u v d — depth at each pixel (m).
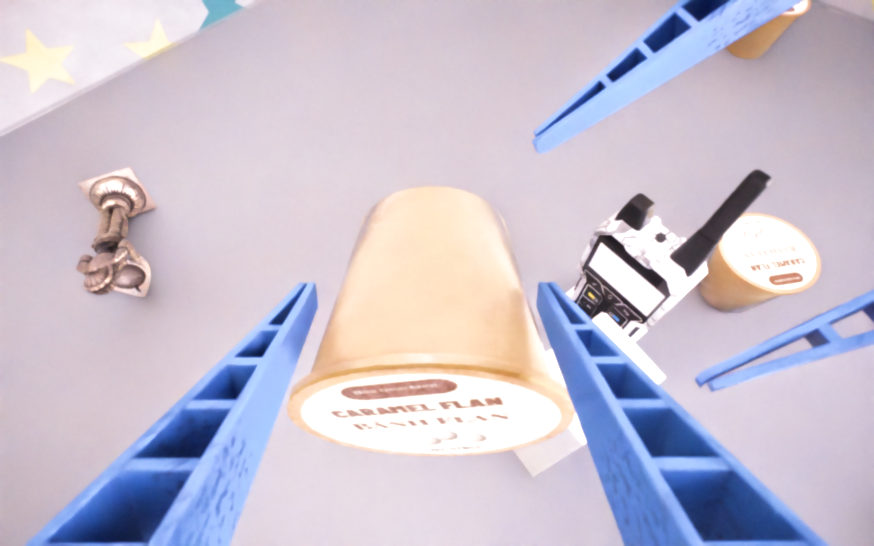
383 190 0.459
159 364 0.374
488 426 0.117
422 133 0.497
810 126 0.488
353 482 0.326
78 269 0.347
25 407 0.359
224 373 0.079
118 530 0.058
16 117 0.513
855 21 0.577
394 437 0.127
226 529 0.063
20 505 0.324
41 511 0.322
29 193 0.468
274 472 0.331
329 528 0.312
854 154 0.467
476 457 0.332
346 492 0.323
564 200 0.447
